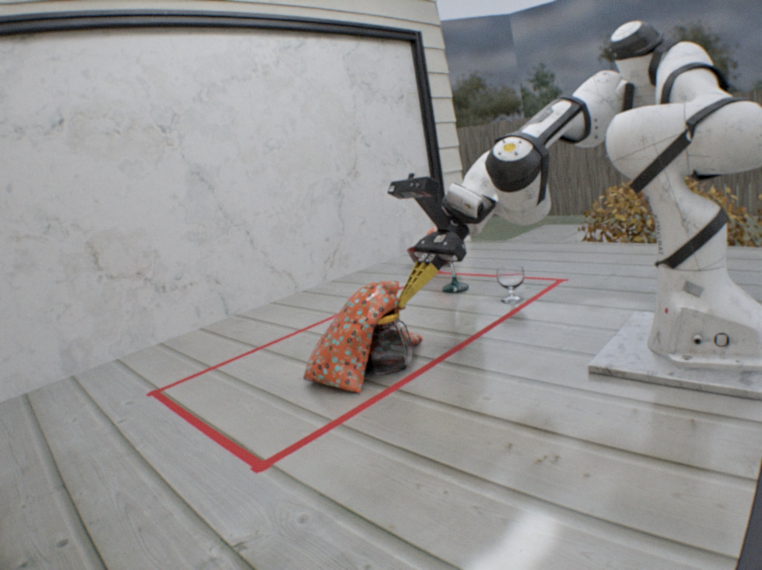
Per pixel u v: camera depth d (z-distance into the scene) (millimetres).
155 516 540
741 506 385
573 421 608
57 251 1057
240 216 1408
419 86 1895
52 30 968
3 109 929
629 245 1488
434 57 2051
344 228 1694
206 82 1289
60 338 1074
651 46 773
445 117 2123
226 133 1351
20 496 594
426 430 657
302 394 831
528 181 789
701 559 344
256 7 1439
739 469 435
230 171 1372
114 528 520
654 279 1112
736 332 611
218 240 1365
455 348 922
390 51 1786
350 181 1697
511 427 625
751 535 350
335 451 641
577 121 831
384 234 1835
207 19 1226
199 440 718
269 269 1493
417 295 1321
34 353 1030
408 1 1915
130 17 1084
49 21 940
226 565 451
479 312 1102
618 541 395
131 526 523
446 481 540
